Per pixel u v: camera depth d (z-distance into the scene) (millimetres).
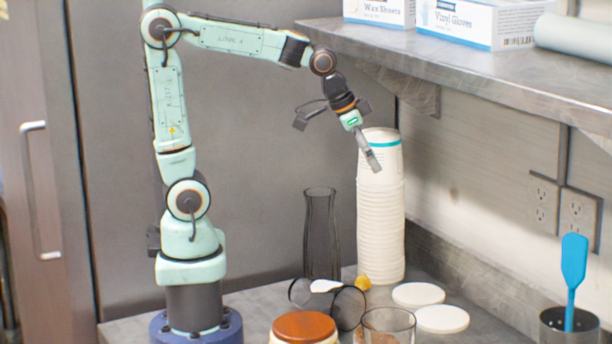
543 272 1696
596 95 1175
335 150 1995
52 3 1646
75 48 1683
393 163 1875
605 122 1113
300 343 1468
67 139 1723
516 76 1293
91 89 1716
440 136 1922
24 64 1824
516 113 1691
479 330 1743
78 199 1763
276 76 1884
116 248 1822
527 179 1693
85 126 1729
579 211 1564
